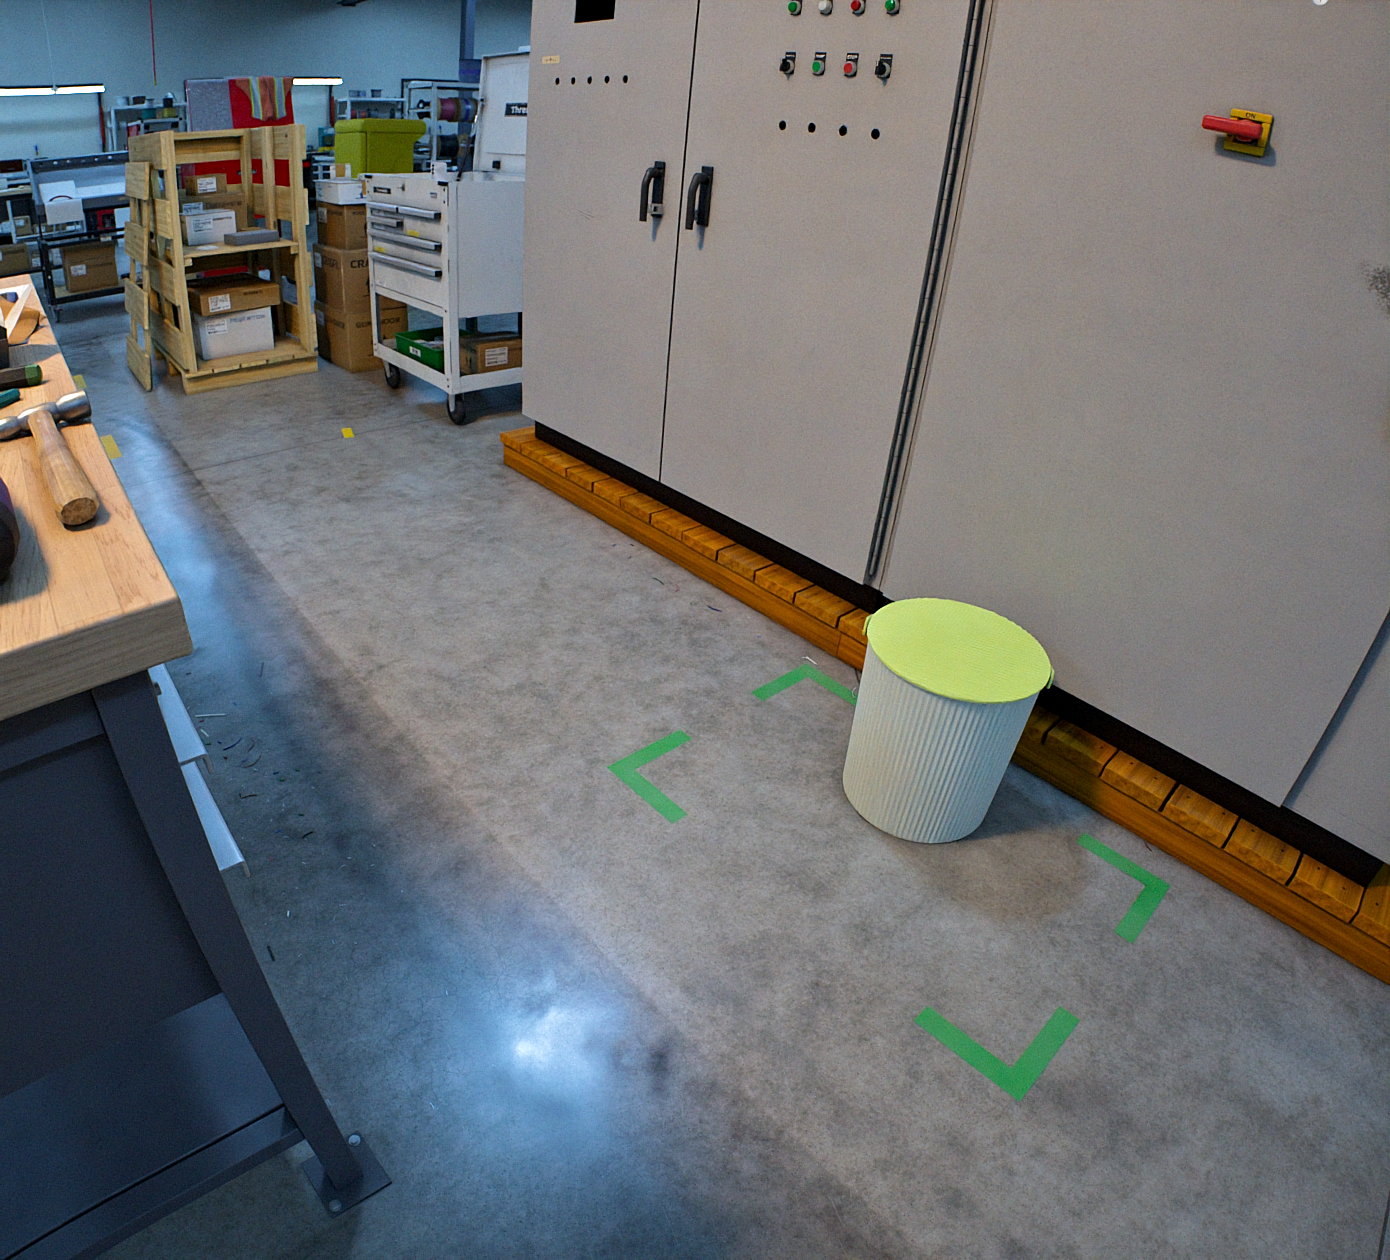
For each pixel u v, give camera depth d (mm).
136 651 448
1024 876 1480
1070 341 1415
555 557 2390
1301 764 1317
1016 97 1323
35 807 483
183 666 1768
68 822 506
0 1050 517
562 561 2372
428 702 1763
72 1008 556
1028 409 1518
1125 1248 888
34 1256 604
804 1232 912
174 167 2936
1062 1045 1169
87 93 8987
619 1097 1058
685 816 1549
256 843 1363
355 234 3609
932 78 1421
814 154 1668
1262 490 1248
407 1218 871
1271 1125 1034
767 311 1904
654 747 1712
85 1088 756
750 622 2178
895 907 1398
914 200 1542
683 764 1676
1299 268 1096
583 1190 937
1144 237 1257
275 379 3717
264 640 1893
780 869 1455
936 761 1424
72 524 511
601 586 2269
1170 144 1169
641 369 2295
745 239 1881
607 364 2398
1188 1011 1223
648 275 2156
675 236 2039
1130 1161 998
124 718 485
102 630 427
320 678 1792
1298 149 1033
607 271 2271
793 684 1954
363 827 1433
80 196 4593
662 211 2041
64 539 500
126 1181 681
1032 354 1476
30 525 513
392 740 1644
